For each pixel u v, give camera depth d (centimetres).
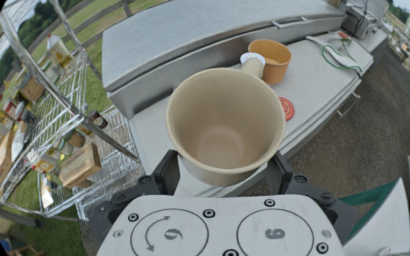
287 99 37.3
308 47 48.4
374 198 27.5
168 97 40.4
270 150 10.2
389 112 126.2
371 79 156.5
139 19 45.7
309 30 49.6
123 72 30.1
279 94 38.2
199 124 19.7
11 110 27.9
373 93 143.3
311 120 36.0
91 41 199.1
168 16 42.8
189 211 6.2
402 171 85.9
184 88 12.7
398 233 11.6
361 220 20.7
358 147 113.3
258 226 5.1
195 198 7.3
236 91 15.2
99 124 71.9
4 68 2178.4
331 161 111.9
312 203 6.0
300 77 40.8
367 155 107.5
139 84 34.2
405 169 85.1
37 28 2672.4
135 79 32.8
